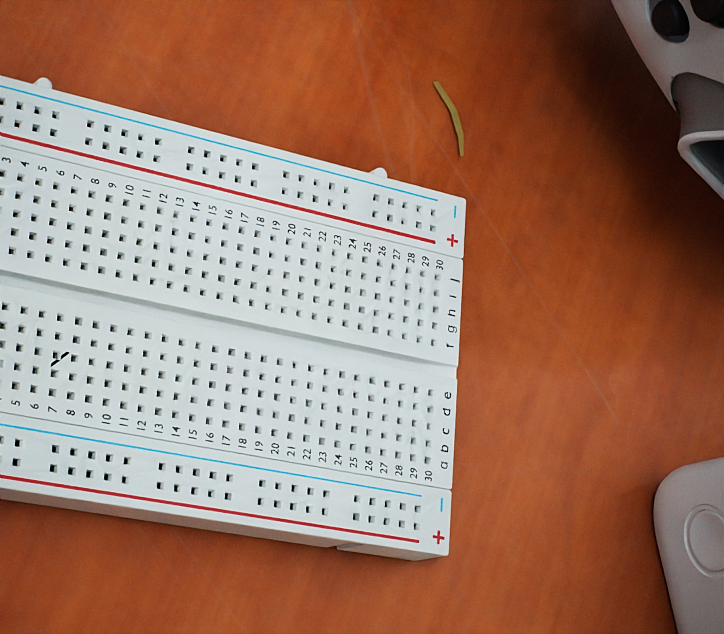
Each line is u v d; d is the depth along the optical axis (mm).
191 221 257
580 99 309
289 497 255
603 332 302
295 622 263
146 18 270
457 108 296
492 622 280
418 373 270
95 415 243
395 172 287
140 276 250
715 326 315
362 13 290
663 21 263
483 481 284
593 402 298
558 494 291
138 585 251
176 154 256
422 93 293
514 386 291
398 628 271
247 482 252
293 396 258
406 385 268
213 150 260
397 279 271
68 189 247
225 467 251
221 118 273
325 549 267
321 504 257
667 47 267
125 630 249
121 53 266
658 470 302
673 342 309
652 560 298
